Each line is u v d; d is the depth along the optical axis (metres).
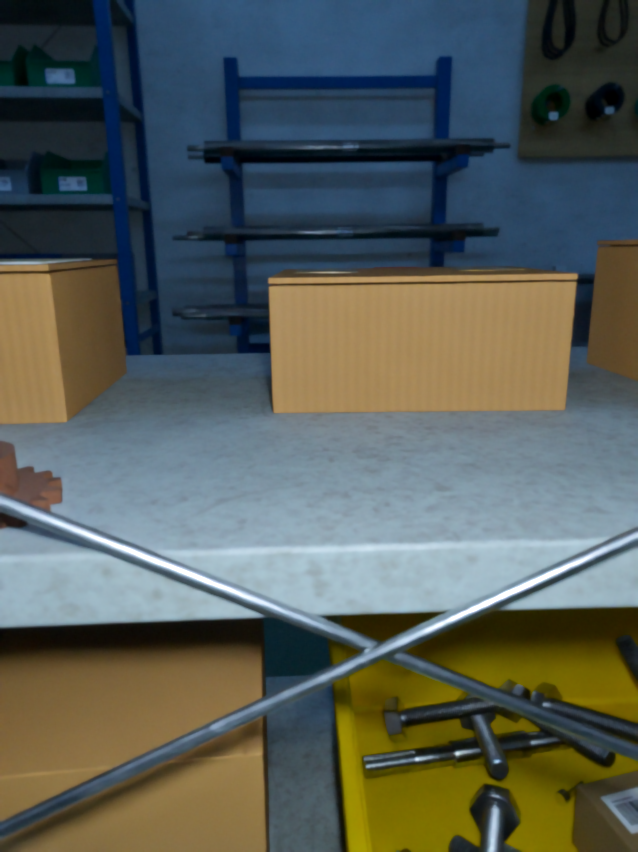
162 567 0.244
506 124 2.637
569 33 2.465
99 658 0.491
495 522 0.274
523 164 2.678
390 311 0.438
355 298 0.436
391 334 0.442
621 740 0.275
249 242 2.711
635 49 2.556
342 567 0.256
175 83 2.552
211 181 2.646
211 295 2.759
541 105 2.508
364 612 0.262
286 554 0.253
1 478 0.284
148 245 2.686
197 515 0.285
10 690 0.458
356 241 2.727
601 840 0.548
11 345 0.424
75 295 0.466
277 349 0.445
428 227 2.380
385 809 0.623
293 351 0.446
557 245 2.765
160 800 0.398
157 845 0.406
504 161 2.672
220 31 2.514
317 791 0.649
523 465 0.343
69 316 0.451
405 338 0.443
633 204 2.736
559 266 2.542
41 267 0.413
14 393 0.432
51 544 0.259
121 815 0.398
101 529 0.272
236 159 2.374
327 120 2.606
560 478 0.324
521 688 0.727
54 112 2.380
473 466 0.343
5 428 0.427
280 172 2.648
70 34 2.498
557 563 0.248
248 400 0.496
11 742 0.410
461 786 0.648
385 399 0.453
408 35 2.543
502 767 0.597
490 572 0.259
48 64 2.143
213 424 0.431
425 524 0.273
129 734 0.415
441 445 0.379
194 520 0.280
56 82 2.156
